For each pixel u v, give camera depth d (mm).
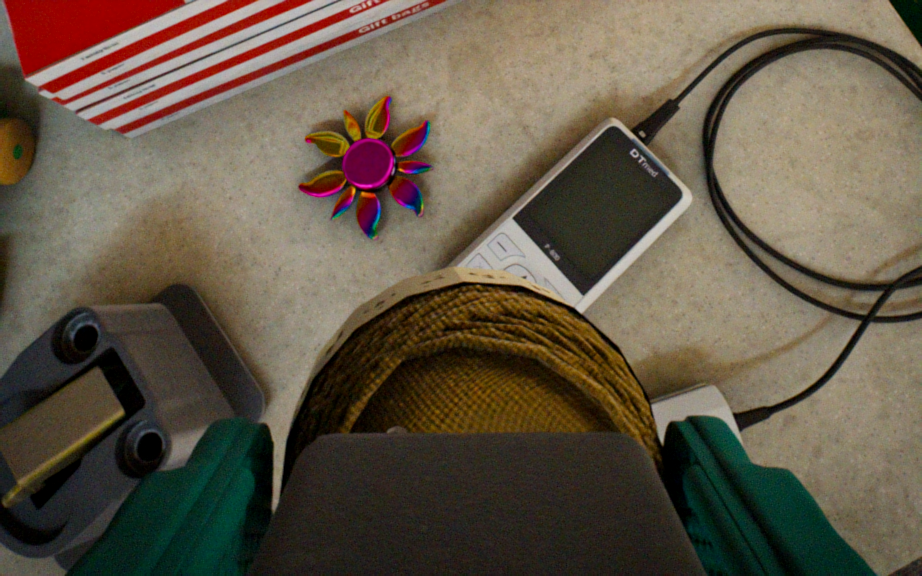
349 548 58
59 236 415
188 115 436
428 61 441
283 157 425
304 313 396
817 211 402
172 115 428
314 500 64
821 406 370
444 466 70
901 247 394
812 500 126
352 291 399
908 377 373
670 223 379
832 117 419
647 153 386
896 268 390
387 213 412
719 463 138
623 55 437
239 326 395
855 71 427
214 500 126
